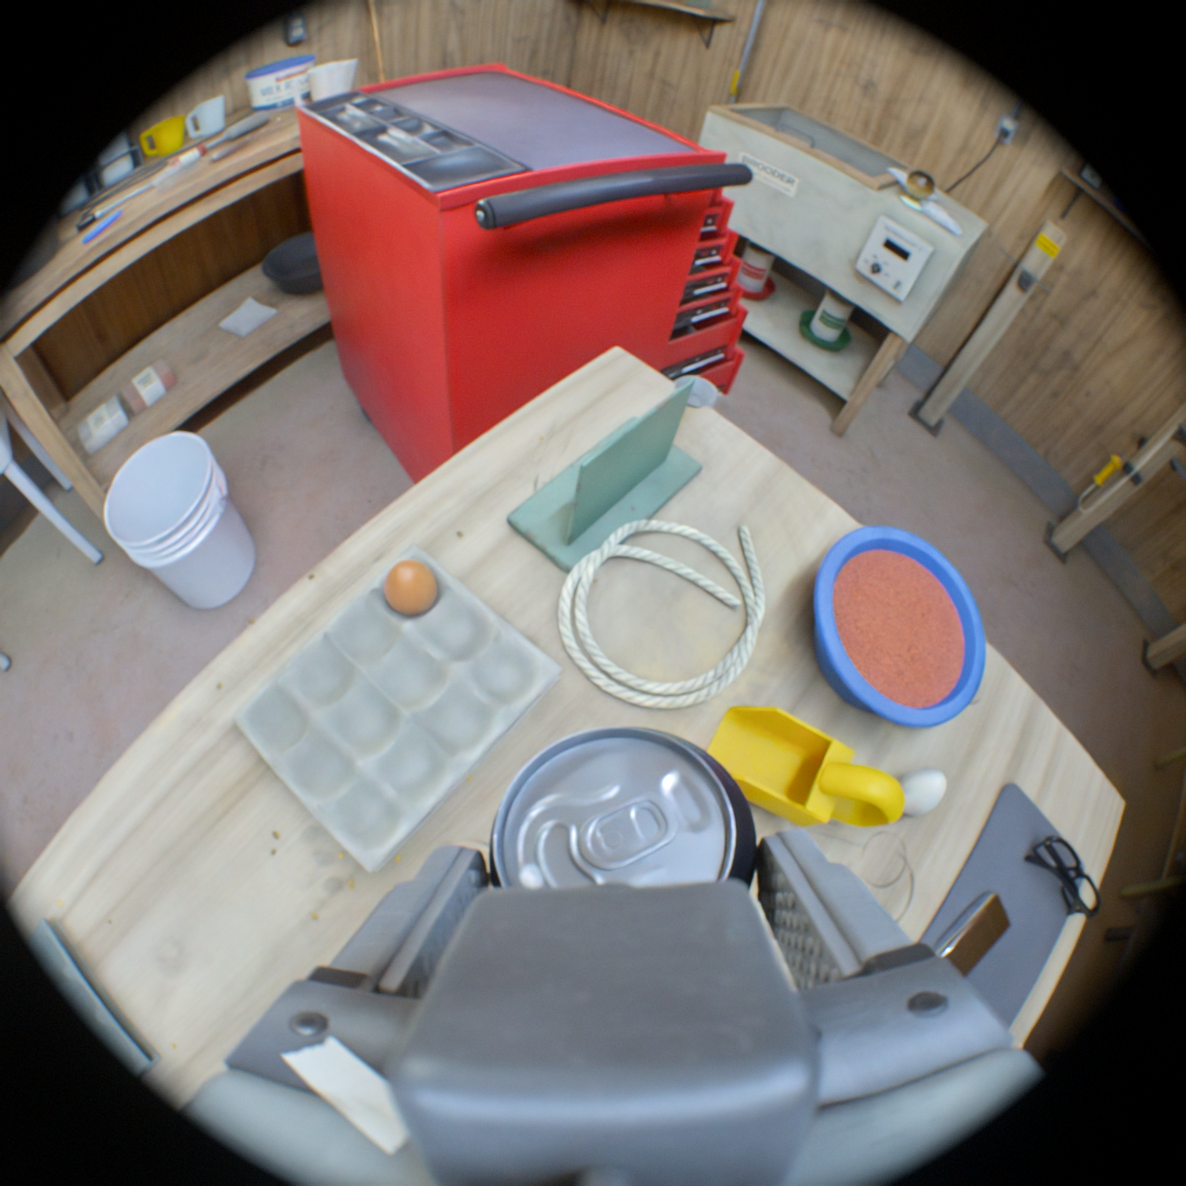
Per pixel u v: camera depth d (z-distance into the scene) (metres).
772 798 0.407
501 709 0.426
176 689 1.200
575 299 0.823
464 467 0.552
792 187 1.254
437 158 0.590
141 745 0.395
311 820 0.399
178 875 0.355
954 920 0.407
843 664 0.427
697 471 0.570
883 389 1.977
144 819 0.368
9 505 1.259
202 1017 0.303
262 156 0.888
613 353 0.646
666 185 0.606
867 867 0.431
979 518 1.768
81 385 1.307
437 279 0.650
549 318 0.827
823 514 0.583
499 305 0.743
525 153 0.633
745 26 1.282
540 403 0.598
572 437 0.583
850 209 1.193
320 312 1.500
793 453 1.745
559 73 1.840
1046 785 0.479
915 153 1.330
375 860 0.373
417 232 0.622
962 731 0.496
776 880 0.101
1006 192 1.195
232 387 1.619
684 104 1.738
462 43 1.403
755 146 1.218
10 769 0.984
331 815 0.381
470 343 0.773
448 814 0.418
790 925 0.088
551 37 1.615
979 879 0.426
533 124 0.698
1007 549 1.730
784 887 0.096
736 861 0.106
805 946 0.078
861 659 0.443
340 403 1.625
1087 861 0.441
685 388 0.463
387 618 0.462
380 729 0.433
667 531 0.541
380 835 0.393
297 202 1.550
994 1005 0.365
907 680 0.438
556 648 0.486
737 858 0.106
